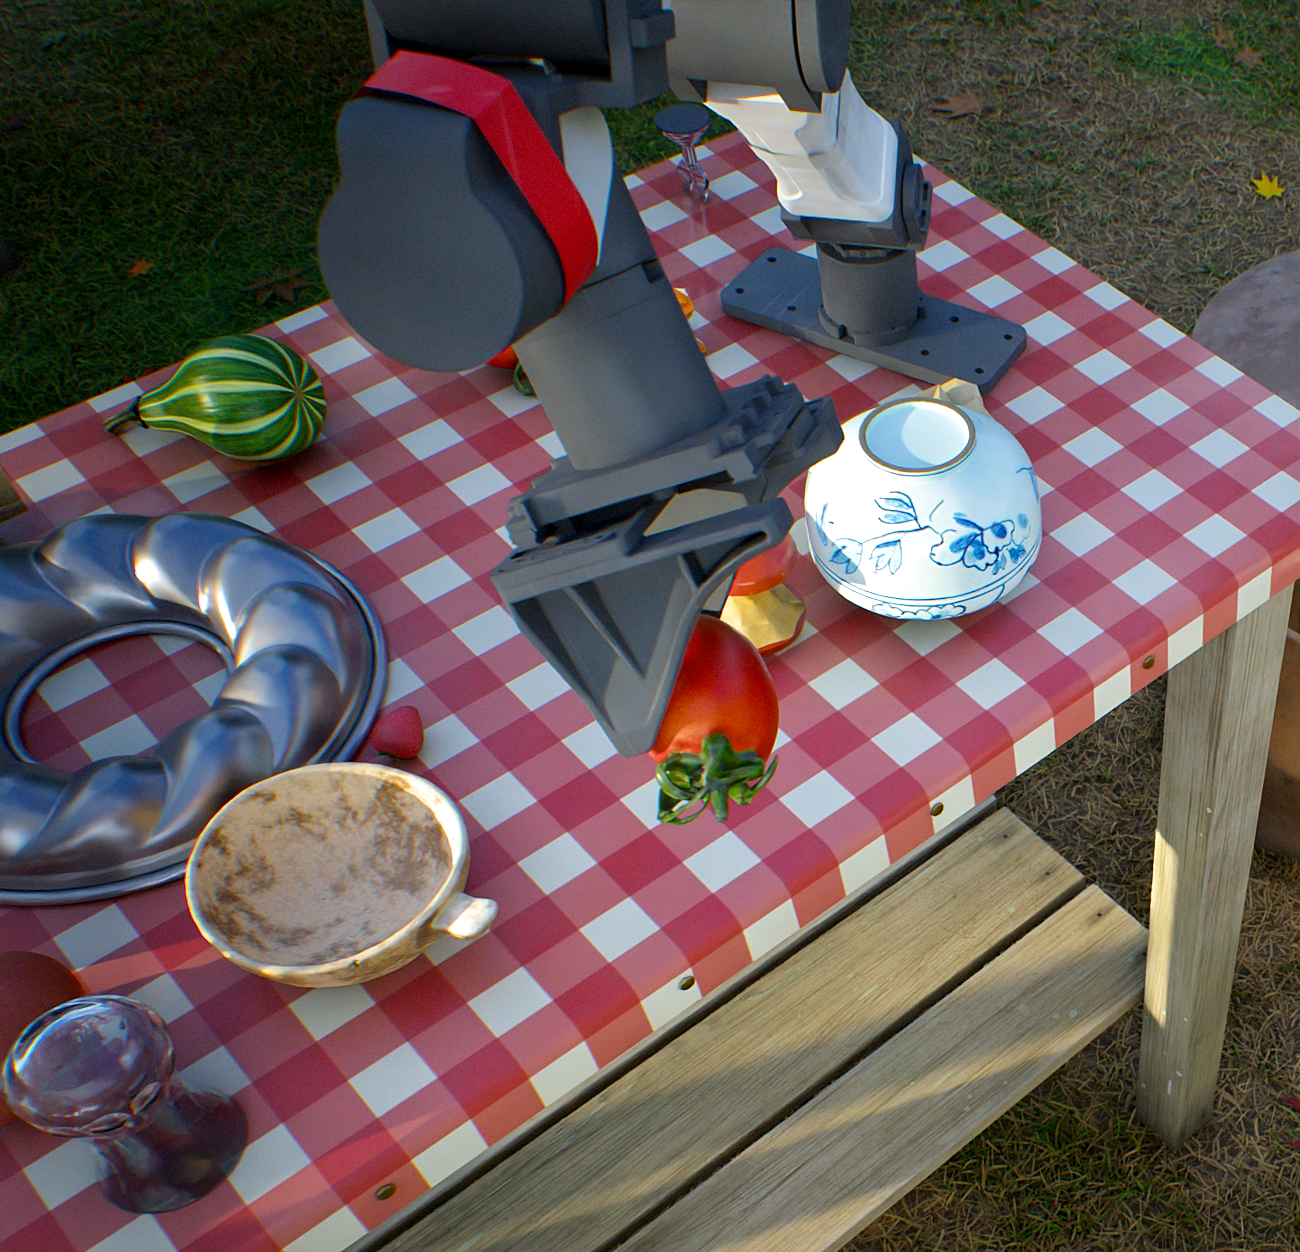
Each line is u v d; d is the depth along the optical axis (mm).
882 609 906
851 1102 1470
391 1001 773
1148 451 1042
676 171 1193
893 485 875
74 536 878
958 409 902
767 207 1173
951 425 901
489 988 780
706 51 718
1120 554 985
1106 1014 1542
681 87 752
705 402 566
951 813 898
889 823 861
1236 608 1000
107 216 2571
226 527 900
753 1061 1489
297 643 856
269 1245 704
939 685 913
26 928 784
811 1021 1517
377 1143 730
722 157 1207
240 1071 747
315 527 955
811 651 922
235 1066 748
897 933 1581
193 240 2541
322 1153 726
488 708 882
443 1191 1400
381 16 491
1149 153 2849
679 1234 1386
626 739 602
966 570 890
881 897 1605
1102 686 938
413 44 505
